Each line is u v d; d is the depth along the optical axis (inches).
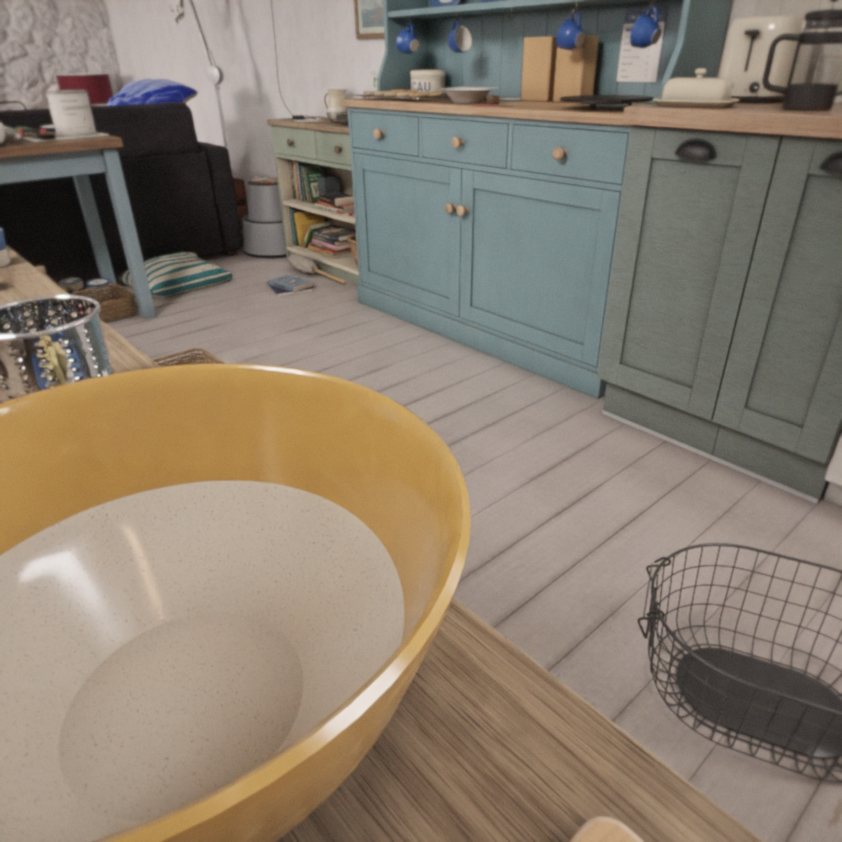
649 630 45.38
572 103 86.05
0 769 9.97
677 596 54.03
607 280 78.06
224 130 152.24
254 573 13.77
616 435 77.01
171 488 14.12
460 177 90.49
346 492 13.28
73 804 10.04
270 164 162.03
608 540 60.38
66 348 20.33
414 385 89.53
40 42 197.29
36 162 95.32
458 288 98.68
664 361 70.01
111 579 13.25
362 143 104.15
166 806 10.06
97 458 13.46
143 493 13.94
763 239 57.78
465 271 96.23
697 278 63.99
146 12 184.89
